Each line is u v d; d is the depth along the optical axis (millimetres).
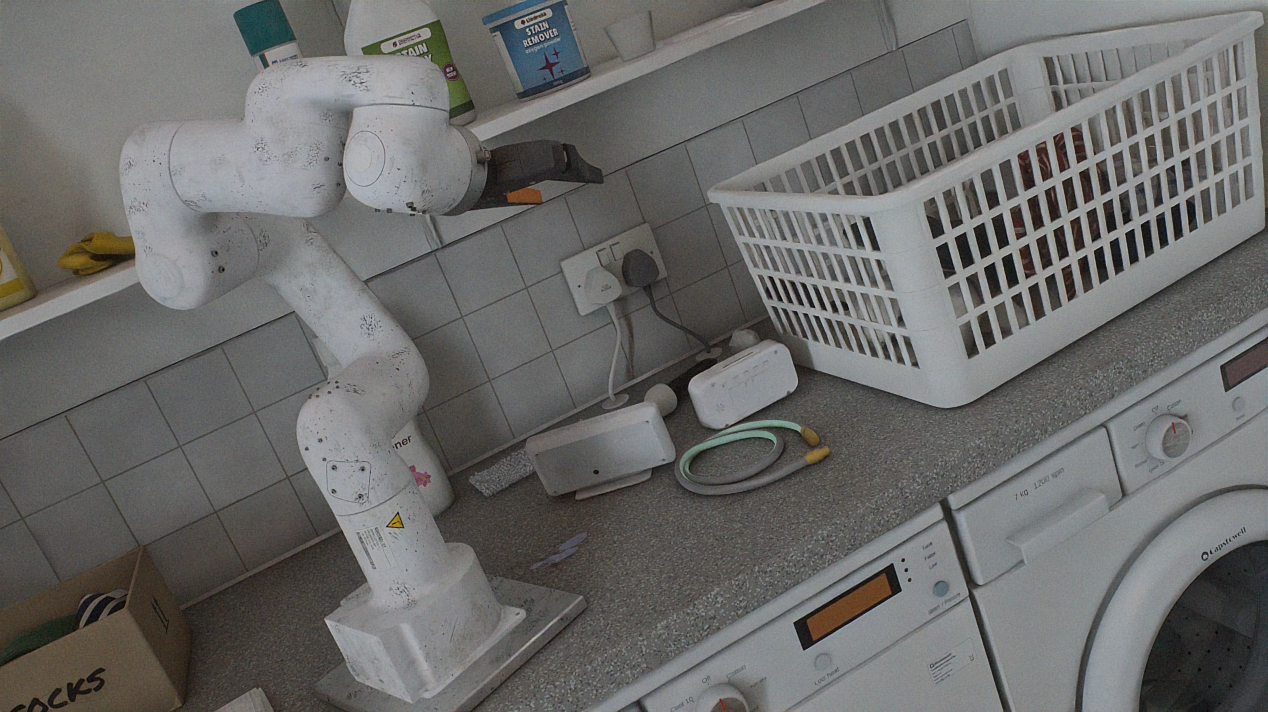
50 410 1343
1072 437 1204
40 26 1273
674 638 1009
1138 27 1407
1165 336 1180
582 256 1552
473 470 1527
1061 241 1211
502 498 1399
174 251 932
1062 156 1212
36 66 1278
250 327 1416
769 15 1358
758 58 1624
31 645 1175
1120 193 1206
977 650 1204
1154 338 1175
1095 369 1155
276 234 1030
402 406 1032
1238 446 1309
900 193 1073
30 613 1285
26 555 1351
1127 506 1255
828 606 1113
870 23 1686
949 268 1431
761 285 1425
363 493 982
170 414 1388
